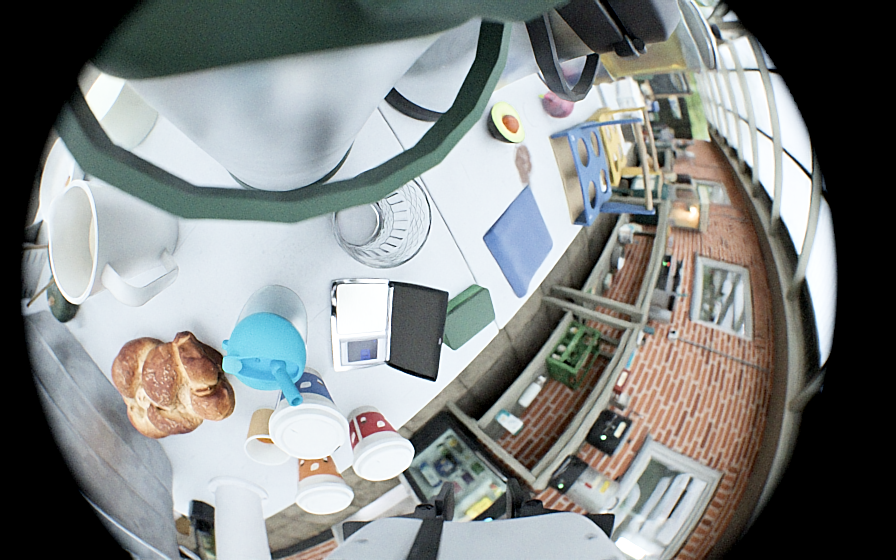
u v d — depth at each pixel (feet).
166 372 0.386
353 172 0.795
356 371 0.977
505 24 0.185
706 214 4.288
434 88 0.623
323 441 0.608
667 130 9.823
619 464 2.822
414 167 0.265
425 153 0.270
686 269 4.828
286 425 0.526
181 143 0.408
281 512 3.174
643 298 3.994
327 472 0.764
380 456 0.745
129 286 0.205
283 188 0.562
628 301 5.795
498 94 1.039
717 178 5.484
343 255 0.850
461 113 0.272
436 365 0.894
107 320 0.292
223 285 0.628
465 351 1.300
